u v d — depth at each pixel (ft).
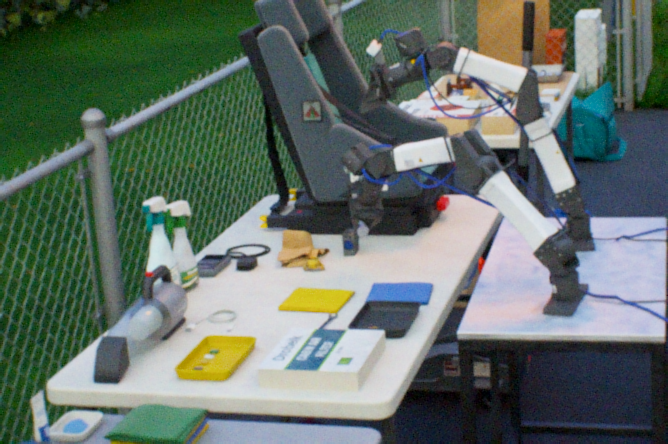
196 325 10.393
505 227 12.262
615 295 10.208
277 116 12.314
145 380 9.400
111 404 9.304
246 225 12.963
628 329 9.657
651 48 31.286
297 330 9.746
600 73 29.472
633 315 9.917
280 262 11.774
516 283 10.772
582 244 11.518
